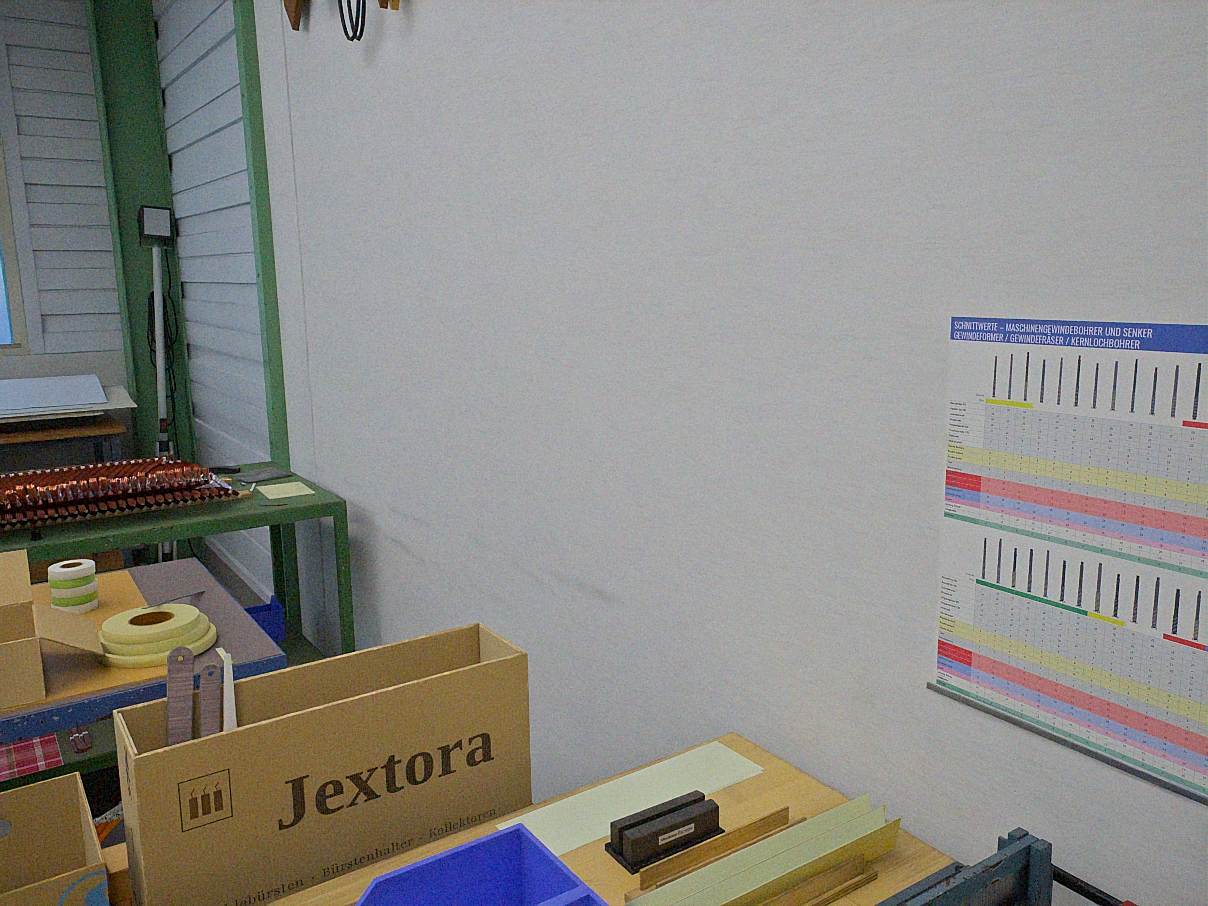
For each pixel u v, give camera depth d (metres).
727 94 1.593
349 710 1.362
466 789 1.488
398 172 2.733
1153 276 1.071
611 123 1.868
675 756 1.599
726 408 1.681
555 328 2.124
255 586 4.702
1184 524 1.072
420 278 2.691
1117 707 1.160
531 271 2.183
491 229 2.317
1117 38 1.076
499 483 2.432
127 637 1.818
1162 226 1.058
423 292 2.685
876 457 1.418
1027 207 1.182
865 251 1.392
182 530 2.861
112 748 2.860
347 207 3.096
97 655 1.879
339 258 3.212
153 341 5.374
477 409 2.489
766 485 1.619
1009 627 1.267
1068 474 1.176
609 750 2.135
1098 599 1.163
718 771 1.550
